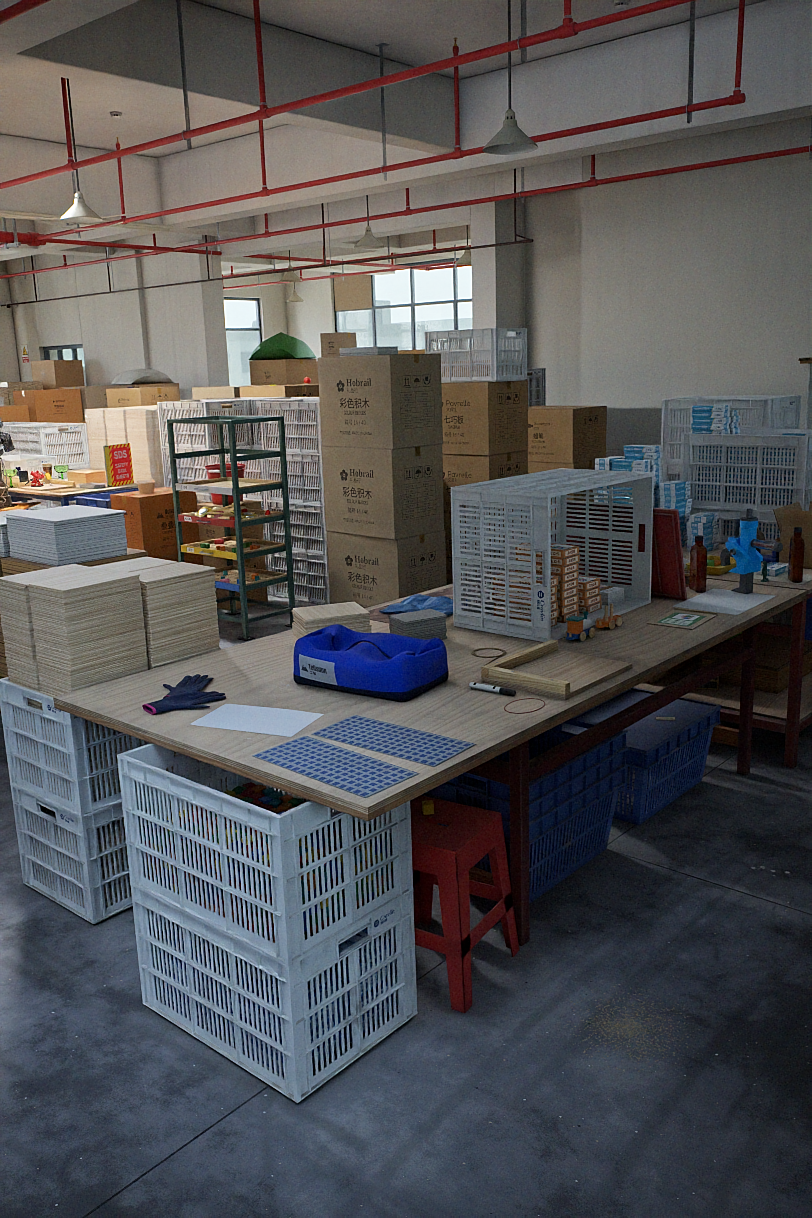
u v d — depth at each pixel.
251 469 7.434
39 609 2.987
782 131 8.044
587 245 9.338
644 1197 2.034
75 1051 2.527
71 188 10.324
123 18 6.055
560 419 7.989
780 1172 2.085
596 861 3.400
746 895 3.157
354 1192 2.068
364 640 2.905
